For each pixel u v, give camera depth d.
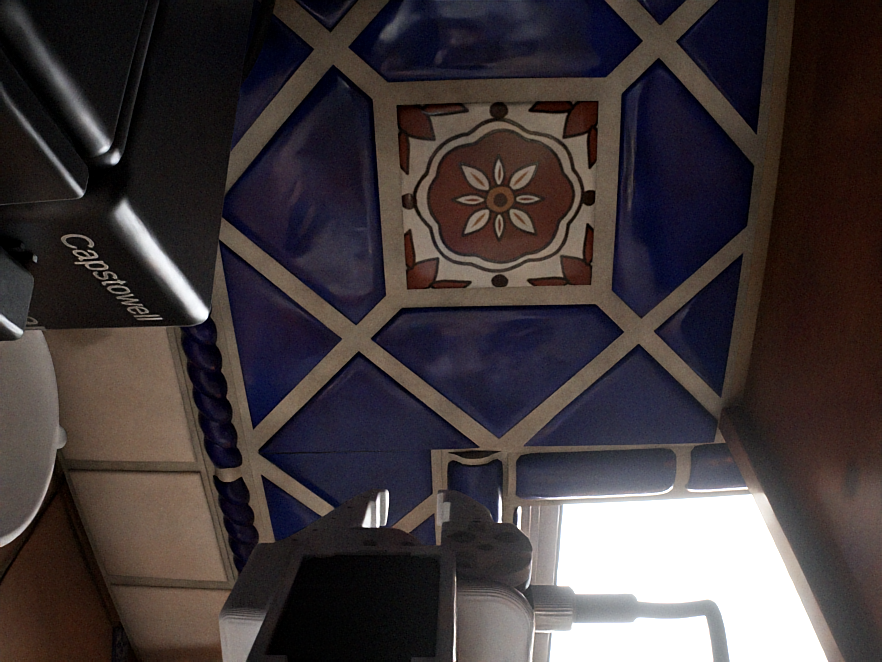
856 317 0.315
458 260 0.425
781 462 0.401
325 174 0.404
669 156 0.393
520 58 0.373
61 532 0.499
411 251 0.423
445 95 0.385
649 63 0.373
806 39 0.346
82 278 0.184
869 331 0.304
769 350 0.419
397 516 0.513
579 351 0.450
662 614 0.167
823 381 0.350
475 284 0.432
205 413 0.469
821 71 0.334
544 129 0.390
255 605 0.152
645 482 0.484
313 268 0.429
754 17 0.357
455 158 0.399
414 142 0.395
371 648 0.107
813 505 0.358
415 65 0.377
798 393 0.380
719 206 0.405
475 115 0.388
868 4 0.284
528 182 0.403
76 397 0.476
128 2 0.156
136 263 0.177
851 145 0.311
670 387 0.458
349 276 0.432
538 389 0.463
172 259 0.186
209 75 0.213
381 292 0.436
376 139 0.397
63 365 0.465
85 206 0.155
